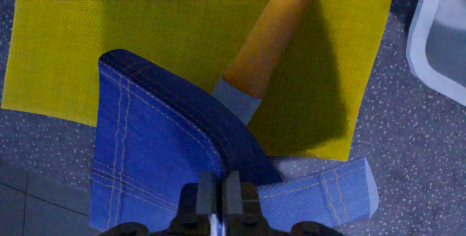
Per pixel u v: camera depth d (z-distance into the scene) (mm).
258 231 116
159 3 230
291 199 169
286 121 252
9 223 1259
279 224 178
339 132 256
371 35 239
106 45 236
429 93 253
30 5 225
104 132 210
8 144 251
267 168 208
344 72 245
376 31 239
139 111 177
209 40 238
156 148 188
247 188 153
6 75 236
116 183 237
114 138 209
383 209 275
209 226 127
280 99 249
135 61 181
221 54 240
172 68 241
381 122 257
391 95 252
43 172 257
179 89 174
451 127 260
